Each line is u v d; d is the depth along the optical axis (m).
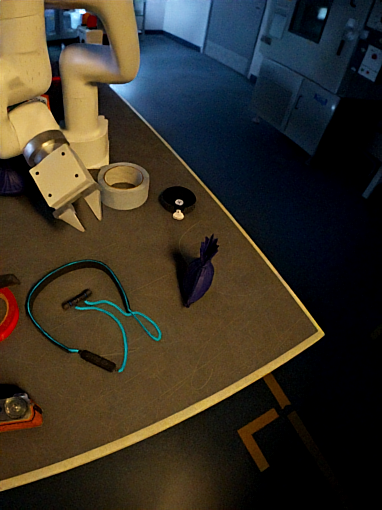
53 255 0.536
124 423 0.367
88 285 0.503
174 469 0.980
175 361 0.431
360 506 0.860
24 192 0.631
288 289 0.538
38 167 0.455
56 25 4.088
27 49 0.352
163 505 0.888
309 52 1.888
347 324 1.452
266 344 0.459
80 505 0.861
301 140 2.366
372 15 1.343
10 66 0.359
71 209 0.473
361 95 1.962
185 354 0.440
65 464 0.326
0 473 0.301
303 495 0.912
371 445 1.032
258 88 2.596
